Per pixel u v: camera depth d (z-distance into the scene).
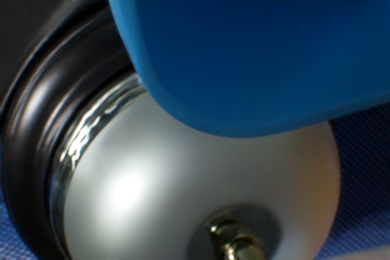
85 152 0.217
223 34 0.150
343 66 0.142
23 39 0.227
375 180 0.284
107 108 0.217
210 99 0.134
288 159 0.217
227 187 0.212
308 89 0.139
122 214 0.212
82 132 0.219
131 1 0.117
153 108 0.213
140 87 0.217
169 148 0.209
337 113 0.136
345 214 0.287
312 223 0.227
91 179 0.215
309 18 0.152
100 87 0.228
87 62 0.224
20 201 0.238
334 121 0.260
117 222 0.213
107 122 0.216
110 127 0.215
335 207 0.234
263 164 0.214
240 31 0.150
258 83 0.140
